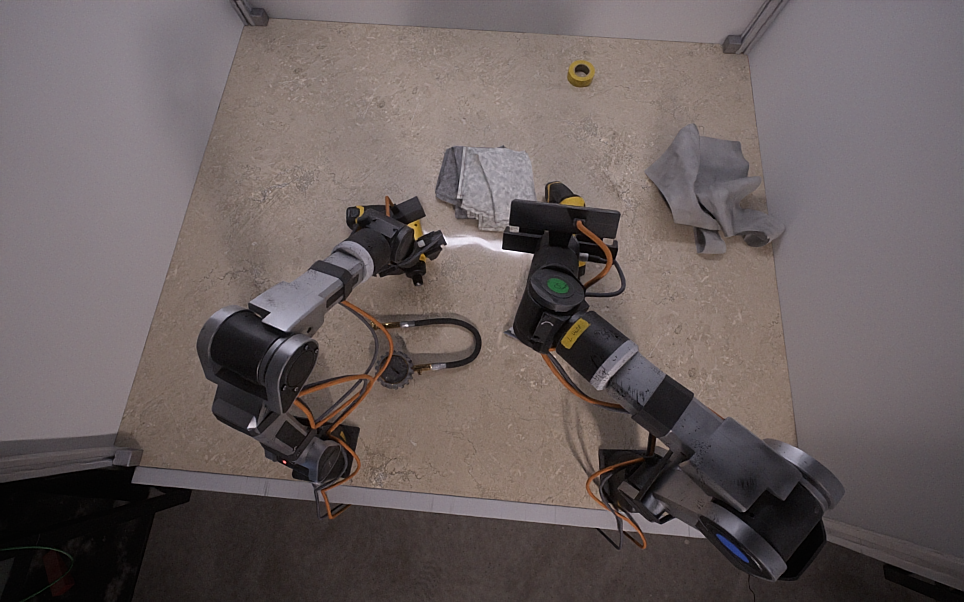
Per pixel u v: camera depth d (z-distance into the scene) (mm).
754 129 897
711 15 899
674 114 910
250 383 389
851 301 633
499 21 956
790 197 780
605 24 941
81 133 626
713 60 951
